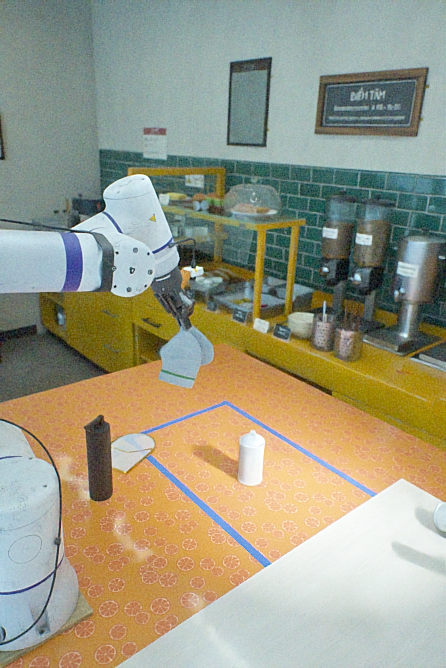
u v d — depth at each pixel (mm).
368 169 2487
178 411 1725
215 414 1715
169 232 1069
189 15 3209
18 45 3767
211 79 3177
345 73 2477
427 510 1299
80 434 1573
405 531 1226
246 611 1003
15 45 3755
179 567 1102
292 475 1417
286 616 996
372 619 998
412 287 2131
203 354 1257
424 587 1074
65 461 1441
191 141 3442
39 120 4009
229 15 2960
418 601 1041
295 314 2289
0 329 4290
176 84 3438
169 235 1067
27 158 4032
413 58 2219
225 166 3242
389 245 2485
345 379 1959
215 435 1594
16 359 3993
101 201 4020
